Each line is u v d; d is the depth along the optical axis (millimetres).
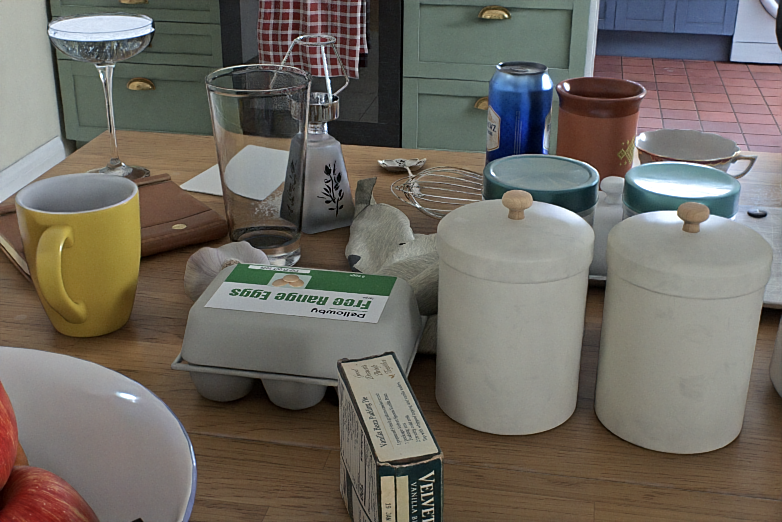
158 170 1167
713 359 647
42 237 737
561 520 614
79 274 776
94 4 3566
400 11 3353
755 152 4171
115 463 564
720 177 771
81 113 3735
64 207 835
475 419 694
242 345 696
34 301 869
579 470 659
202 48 3557
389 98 3472
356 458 563
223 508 622
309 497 632
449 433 696
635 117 1021
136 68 3621
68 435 585
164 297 878
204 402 729
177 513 486
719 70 5397
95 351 793
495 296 654
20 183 3495
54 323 812
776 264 903
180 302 869
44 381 593
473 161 1203
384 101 3479
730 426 677
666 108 4747
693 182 760
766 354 796
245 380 718
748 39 5456
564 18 3299
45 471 496
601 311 860
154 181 1058
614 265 659
